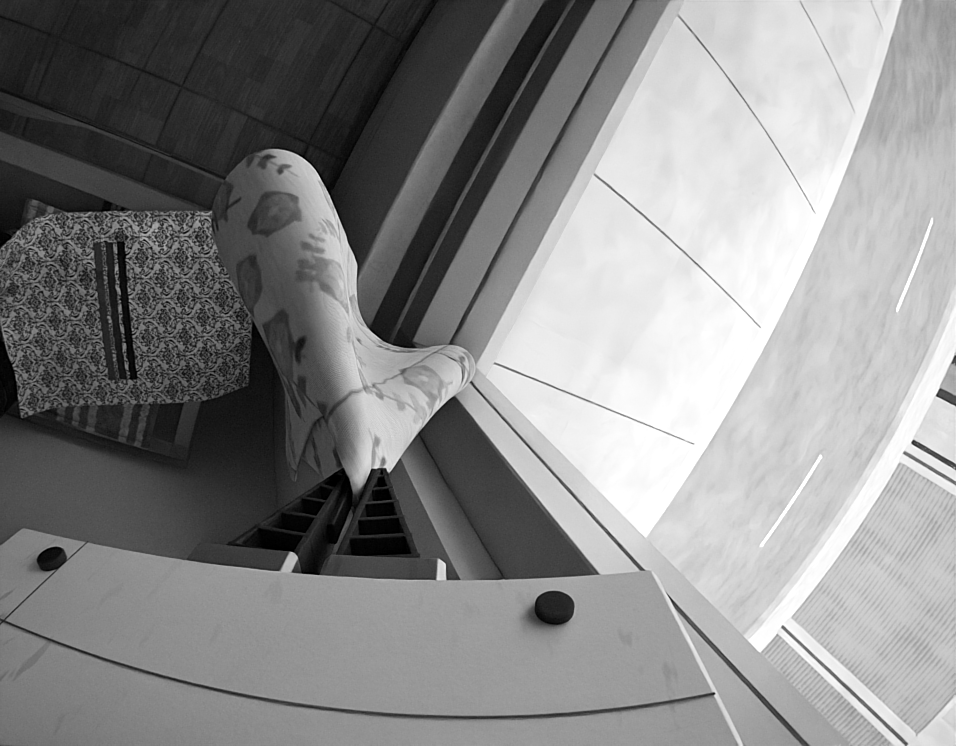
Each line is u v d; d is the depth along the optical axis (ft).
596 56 1.289
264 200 0.639
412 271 1.532
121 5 2.532
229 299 1.545
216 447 2.069
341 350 0.519
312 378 0.501
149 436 1.590
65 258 1.208
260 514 1.828
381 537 0.332
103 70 2.714
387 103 3.134
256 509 1.842
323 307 0.545
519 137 1.316
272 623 0.190
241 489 1.903
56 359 1.311
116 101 2.885
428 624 0.198
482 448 0.975
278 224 0.615
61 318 1.272
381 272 1.489
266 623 0.190
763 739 0.392
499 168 1.344
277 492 2.020
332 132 3.829
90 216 1.200
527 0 1.270
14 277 1.093
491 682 0.166
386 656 0.178
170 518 1.502
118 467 1.548
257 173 0.659
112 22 2.564
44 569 0.189
